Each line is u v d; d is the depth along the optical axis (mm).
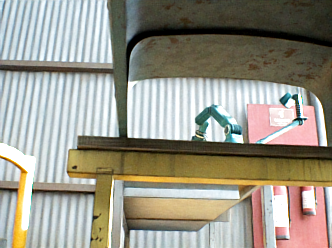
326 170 1019
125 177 992
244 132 3971
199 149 994
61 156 3793
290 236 3513
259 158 1015
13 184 3565
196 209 1979
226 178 991
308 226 3551
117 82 713
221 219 2338
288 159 1021
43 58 4146
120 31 563
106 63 4033
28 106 3954
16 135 3845
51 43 4204
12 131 3841
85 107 3977
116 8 514
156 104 4031
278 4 972
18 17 4289
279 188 3449
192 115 3999
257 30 1080
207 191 1733
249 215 3686
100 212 900
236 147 1004
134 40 1050
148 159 990
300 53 1166
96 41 4239
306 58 1184
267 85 4159
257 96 4115
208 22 1046
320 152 1019
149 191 1720
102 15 4353
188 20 1031
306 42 1087
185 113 4009
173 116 3989
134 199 1752
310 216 3583
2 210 3578
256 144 1011
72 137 3867
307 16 1005
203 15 1015
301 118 2137
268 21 1039
